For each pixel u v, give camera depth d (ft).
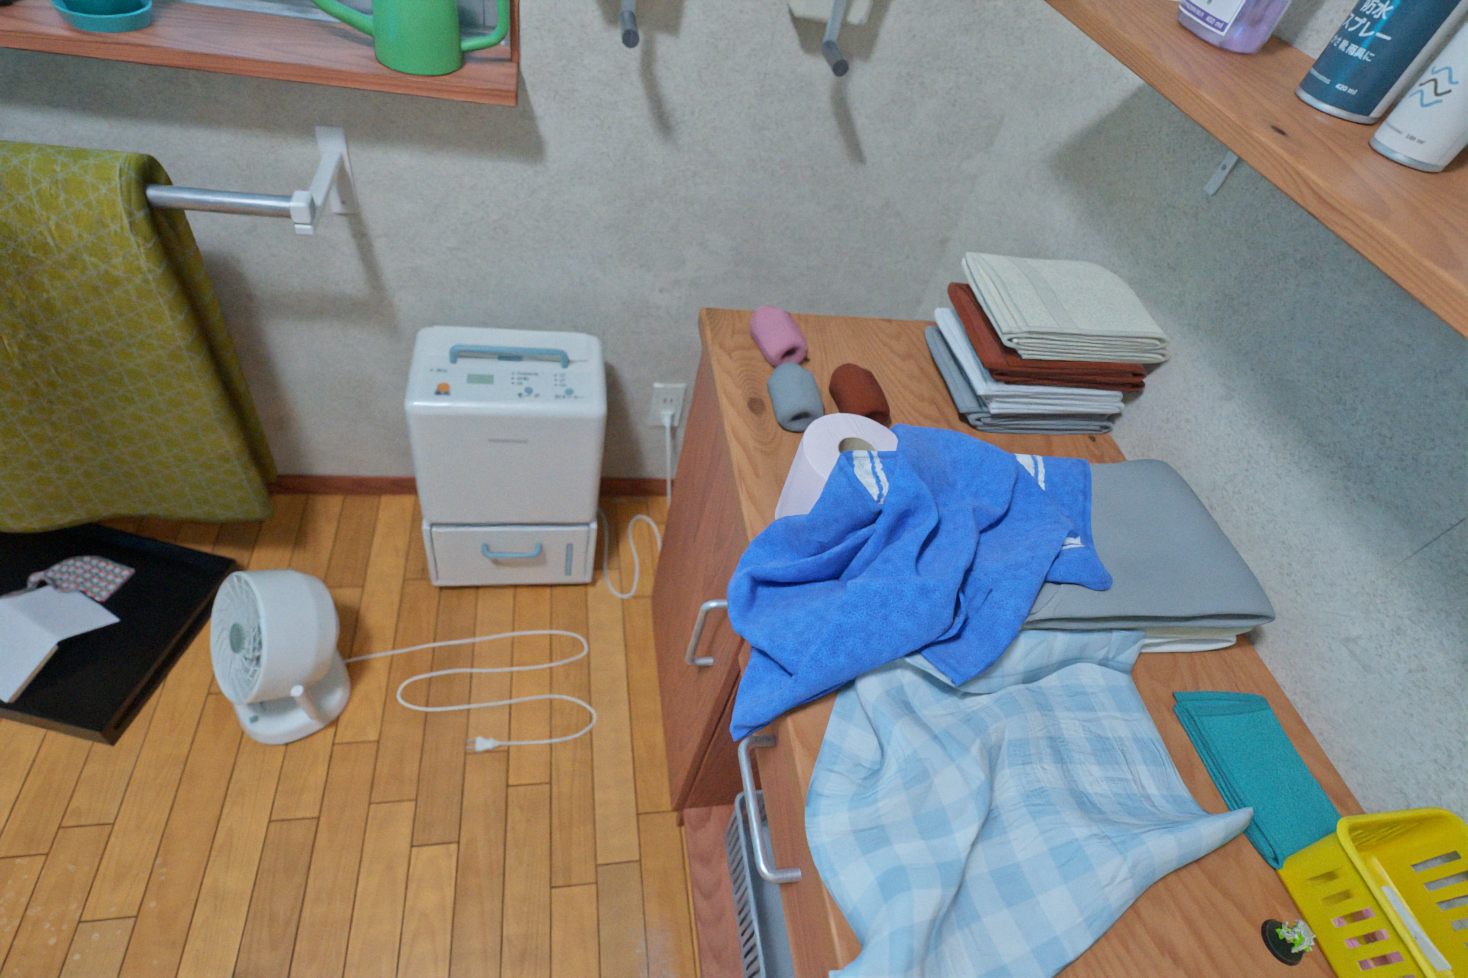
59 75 3.333
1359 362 2.315
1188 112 2.011
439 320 4.557
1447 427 2.088
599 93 3.713
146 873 3.789
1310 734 2.423
